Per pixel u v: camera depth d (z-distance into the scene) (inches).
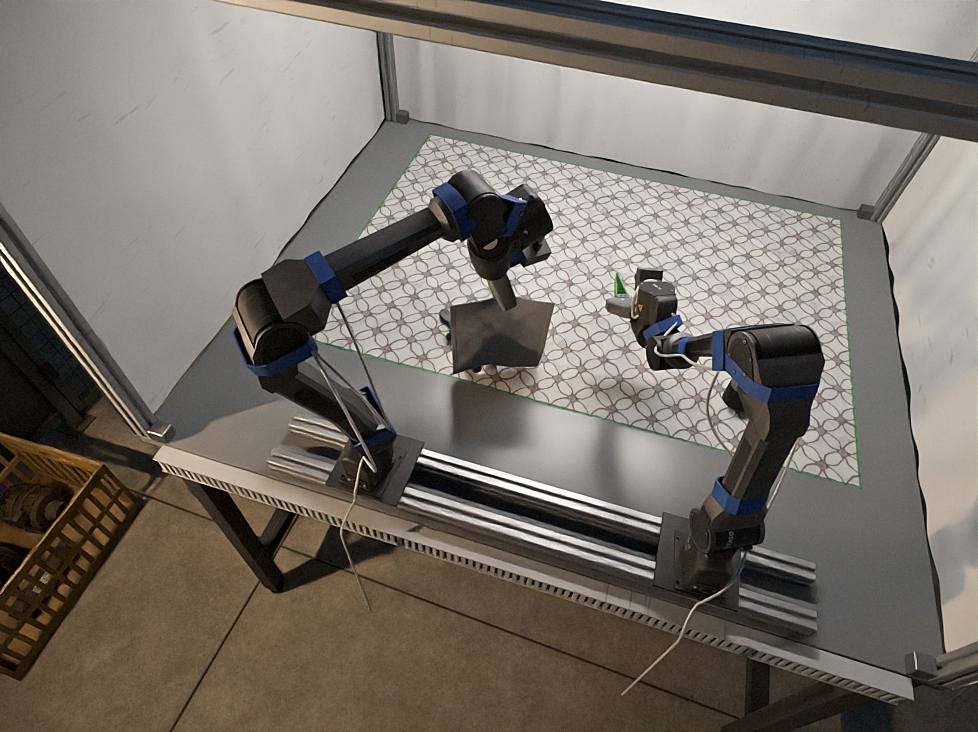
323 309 26.84
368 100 63.83
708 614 37.18
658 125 61.81
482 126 67.73
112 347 38.71
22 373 71.81
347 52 57.46
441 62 63.53
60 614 66.30
